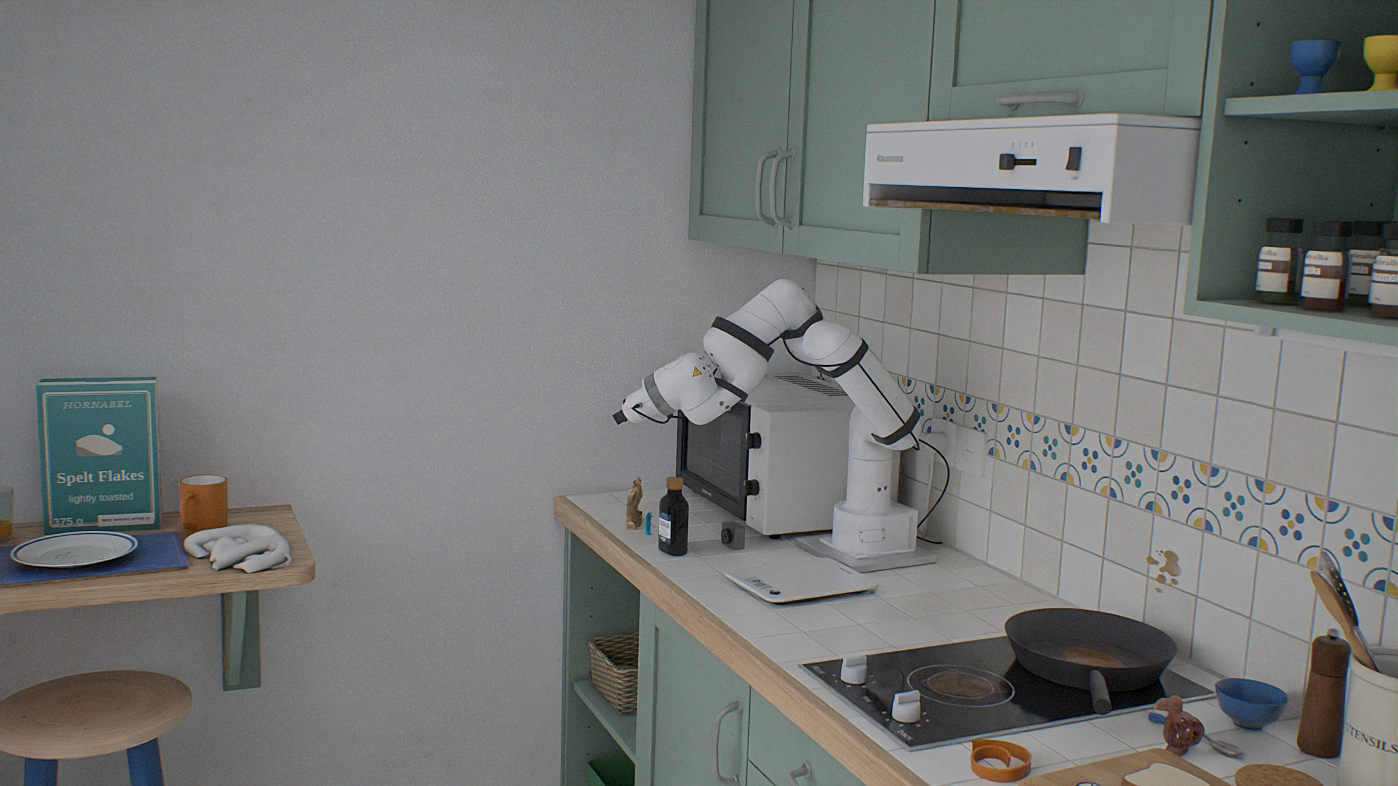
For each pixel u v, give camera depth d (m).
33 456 2.299
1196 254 1.418
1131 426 1.970
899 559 2.289
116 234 2.293
